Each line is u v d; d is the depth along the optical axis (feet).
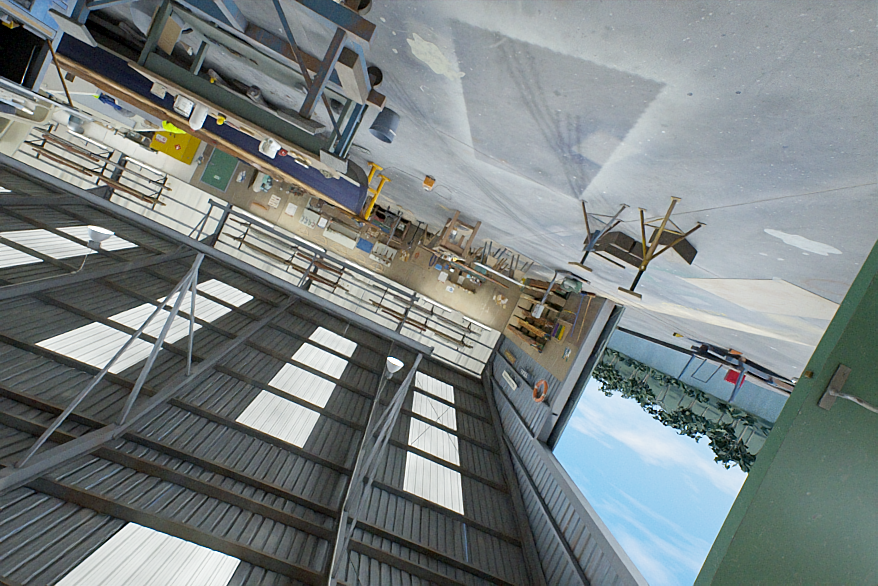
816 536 3.782
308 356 34.254
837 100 4.331
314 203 36.548
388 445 28.213
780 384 25.333
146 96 14.520
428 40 6.738
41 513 13.883
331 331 40.562
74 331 24.485
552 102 6.790
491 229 22.915
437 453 29.951
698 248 10.305
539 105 7.084
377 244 44.856
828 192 5.858
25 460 13.854
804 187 5.977
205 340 29.399
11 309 23.951
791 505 3.721
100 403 20.656
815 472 3.718
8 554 12.045
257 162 16.040
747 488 3.746
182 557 14.527
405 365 41.502
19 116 27.486
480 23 5.685
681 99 5.301
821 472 3.725
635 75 5.252
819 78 4.173
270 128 9.704
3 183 37.005
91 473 16.739
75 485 15.831
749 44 4.136
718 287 12.849
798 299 10.647
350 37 6.210
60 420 14.532
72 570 12.470
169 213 43.507
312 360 33.959
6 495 13.981
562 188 10.681
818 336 13.252
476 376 47.857
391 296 46.268
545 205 13.006
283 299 42.527
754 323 15.417
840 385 3.644
